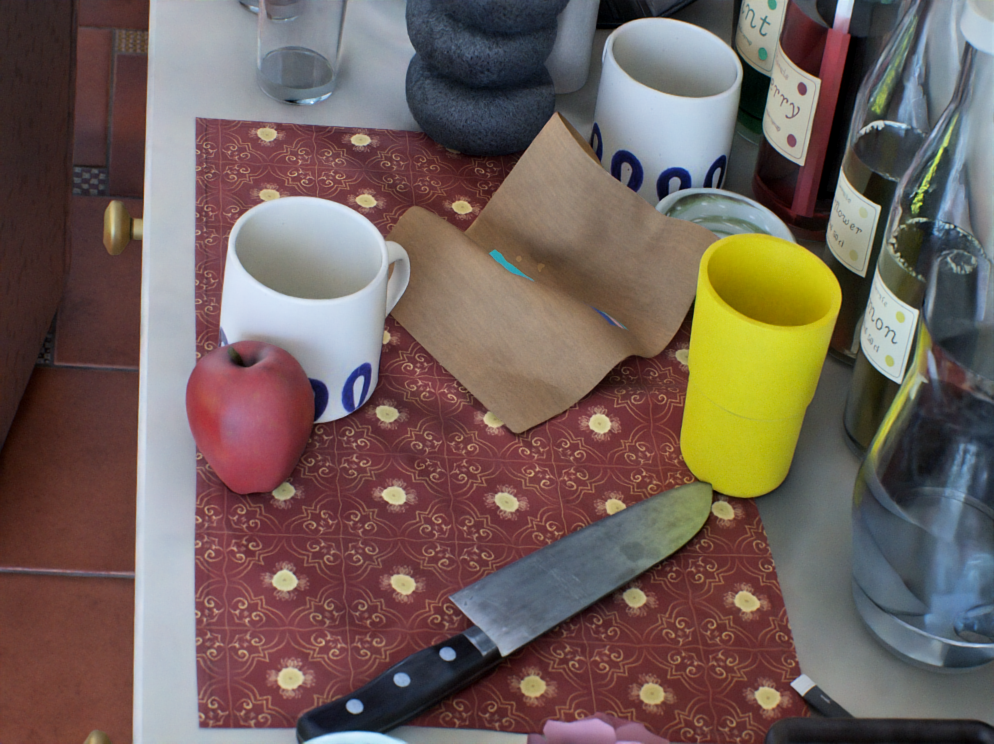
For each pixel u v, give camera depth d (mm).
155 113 1501
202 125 1497
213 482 1250
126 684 2361
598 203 1415
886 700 1203
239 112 1515
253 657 1160
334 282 1347
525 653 1190
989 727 1153
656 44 1537
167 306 1357
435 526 1251
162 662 1150
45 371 2701
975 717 1202
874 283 1305
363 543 1233
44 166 2530
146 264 1384
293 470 1267
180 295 1366
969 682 1221
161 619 1171
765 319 1312
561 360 1350
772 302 1306
